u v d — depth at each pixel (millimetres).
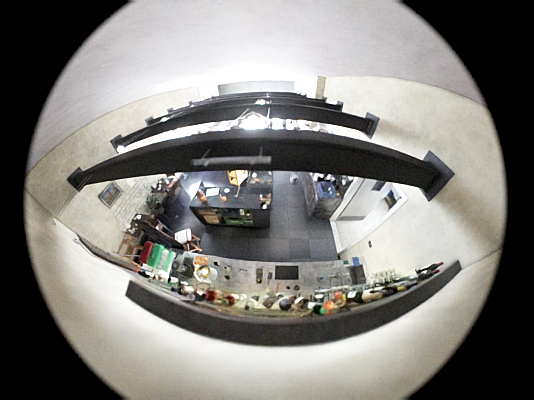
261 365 168
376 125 1363
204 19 239
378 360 90
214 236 3047
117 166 718
